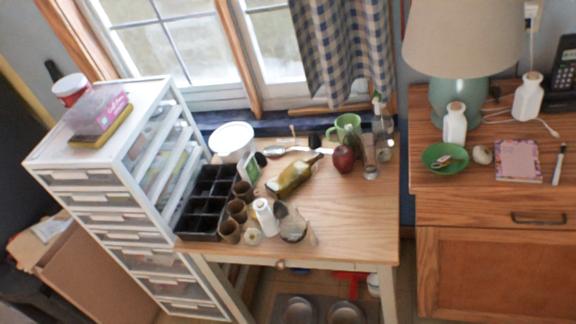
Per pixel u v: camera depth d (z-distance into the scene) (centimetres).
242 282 159.5
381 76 111.4
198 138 147.6
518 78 115.7
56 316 165.0
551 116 102.5
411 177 99.5
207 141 166.6
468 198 97.8
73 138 115.1
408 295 165.9
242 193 129.9
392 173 122.8
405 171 155.2
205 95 159.6
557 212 94.9
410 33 91.6
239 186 128.3
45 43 146.4
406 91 129.2
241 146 134.6
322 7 99.7
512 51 84.4
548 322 132.0
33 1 132.2
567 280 114.9
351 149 122.6
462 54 83.9
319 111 144.3
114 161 105.7
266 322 172.5
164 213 129.1
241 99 156.1
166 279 150.7
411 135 109.8
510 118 105.5
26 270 149.7
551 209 94.6
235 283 159.2
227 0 124.8
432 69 89.0
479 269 120.0
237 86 153.8
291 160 137.8
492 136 102.6
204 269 134.2
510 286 123.1
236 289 157.1
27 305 168.9
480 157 94.7
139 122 115.8
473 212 101.0
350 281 171.4
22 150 168.2
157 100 124.2
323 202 121.3
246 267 163.6
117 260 149.9
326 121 141.0
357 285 174.4
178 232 119.4
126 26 146.2
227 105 159.9
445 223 106.4
